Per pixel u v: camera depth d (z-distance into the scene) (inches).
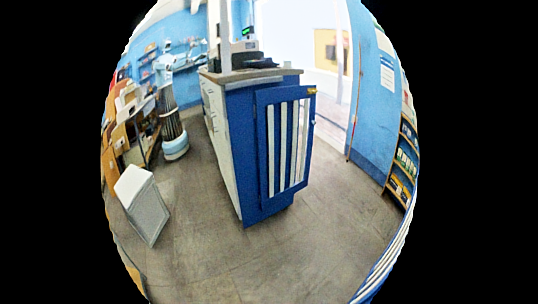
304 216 46.42
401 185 34.01
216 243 40.58
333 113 119.07
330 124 100.55
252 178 38.29
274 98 31.08
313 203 50.05
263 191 40.13
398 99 31.32
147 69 113.85
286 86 31.52
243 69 33.79
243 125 31.62
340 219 42.91
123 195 29.75
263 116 31.56
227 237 42.32
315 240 39.12
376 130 48.49
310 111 37.55
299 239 40.28
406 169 30.51
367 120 52.44
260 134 32.93
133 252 29.91
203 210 50.41
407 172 29.63
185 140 76.78
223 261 36.16
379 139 47.70
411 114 23.50
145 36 89.61
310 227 42.89
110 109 43.69
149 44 94.00
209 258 36.55
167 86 62.10
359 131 58.58
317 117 111.02
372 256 28.37
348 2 32.96
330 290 26.13
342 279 27.38
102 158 35.54
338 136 86.54
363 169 60.10
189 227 44.45
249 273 33.53
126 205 26.95
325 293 25.93
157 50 104.07
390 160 42.75
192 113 141.49
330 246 36.48
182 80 145.25
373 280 12.98
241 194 38.63
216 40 125.93
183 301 24.29
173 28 110.31
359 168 61.23
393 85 31.94
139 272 21.67
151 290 21.87
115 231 31.05
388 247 17.03
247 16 127.47
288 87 31.56
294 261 35.18
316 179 59.19
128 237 34.00
